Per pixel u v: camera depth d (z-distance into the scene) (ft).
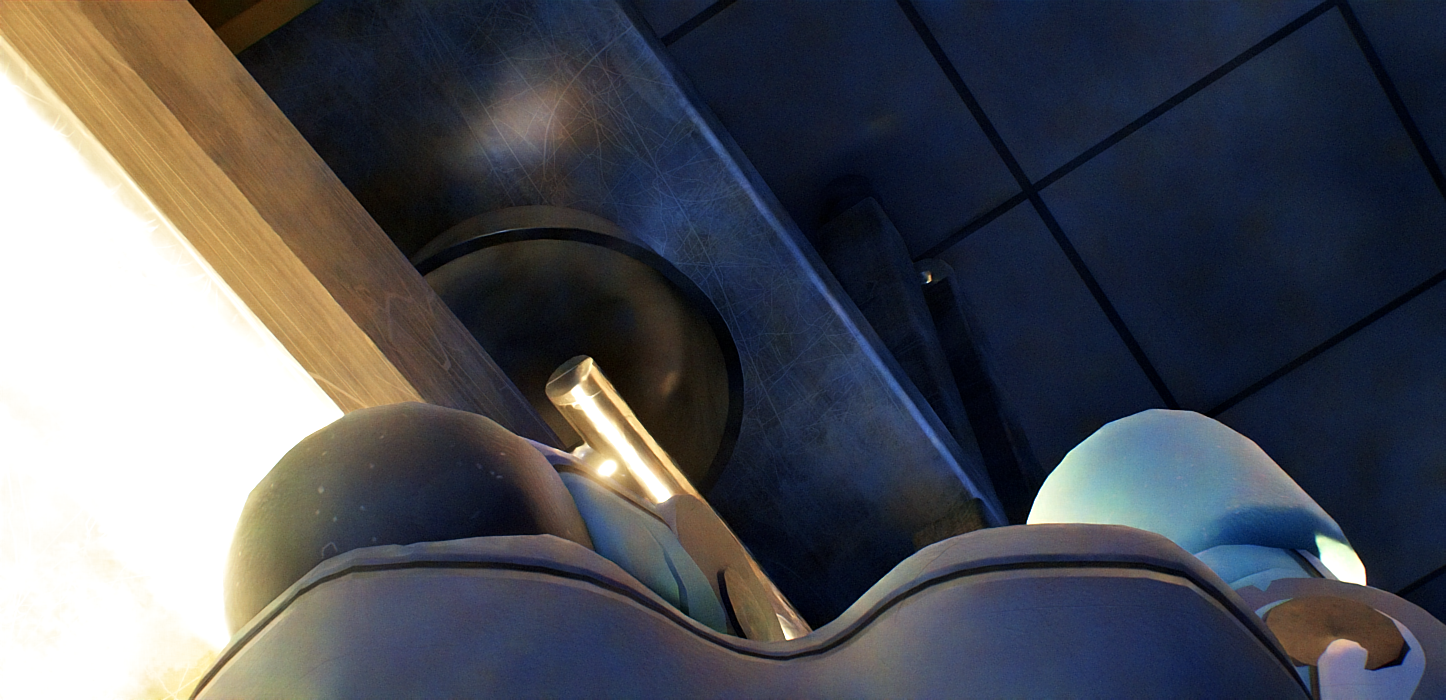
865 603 0.543
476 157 3.497
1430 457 5.312
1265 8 4.728
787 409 3.774
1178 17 4.714
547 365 3.674
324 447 0.558
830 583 3.948
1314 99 4.840
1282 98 4.830
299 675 0.508
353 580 0.521
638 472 1.767
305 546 0.542
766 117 4.710
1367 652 0.726
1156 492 0.811
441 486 0.546
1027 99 4.761
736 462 3.810
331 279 1.823
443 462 0.551
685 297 3.515
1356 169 4.931
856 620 0.539
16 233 1.314
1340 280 5.058
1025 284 4.968
